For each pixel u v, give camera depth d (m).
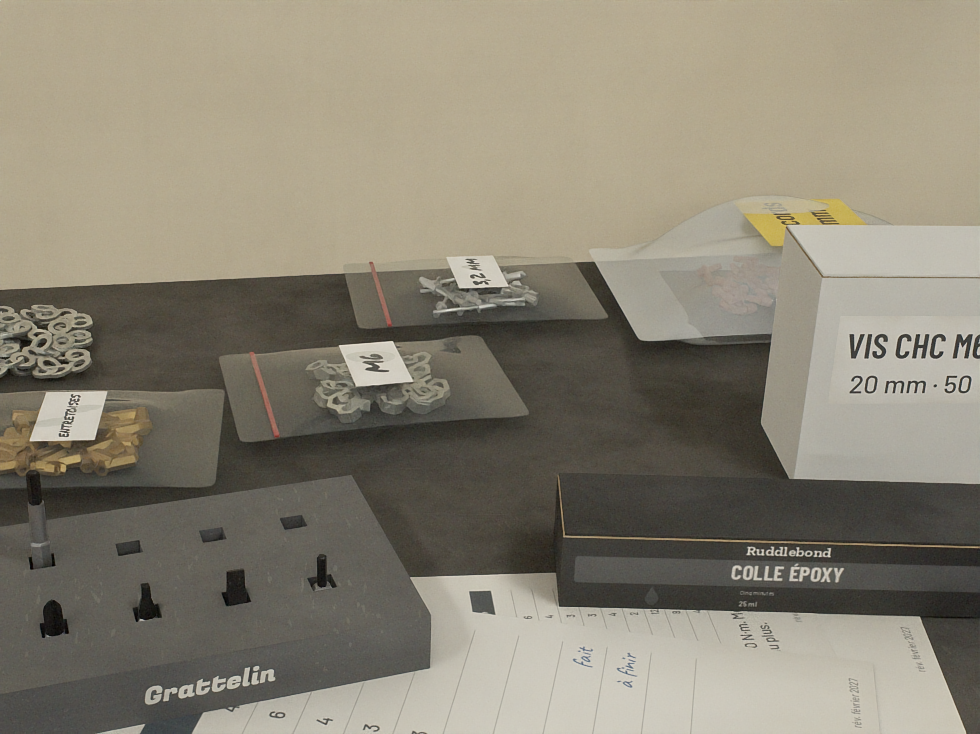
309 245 0.848
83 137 0.791
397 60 0.815
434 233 0.864
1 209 0.796
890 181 0.926
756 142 0.891
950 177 0.935
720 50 0.860
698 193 0.896
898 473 0.641
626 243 0.898
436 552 0.583
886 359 0.617
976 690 0.515
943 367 0.620
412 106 0.829
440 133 0.839
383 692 0.500
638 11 0.838
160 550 0.534
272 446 0.655
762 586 0.547
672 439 0.675
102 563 0.525
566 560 0.542
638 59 0.850
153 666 0.474
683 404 0.707
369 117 0.825
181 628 0.492
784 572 0.545
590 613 0.547
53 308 0.765
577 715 0.493
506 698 0.500
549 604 0.551
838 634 0.542
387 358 0.695
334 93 0.814
